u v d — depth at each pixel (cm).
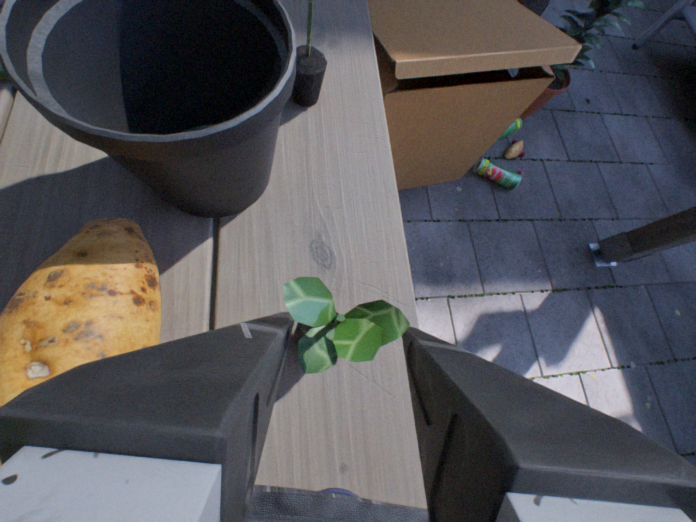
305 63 17.5
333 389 15.0
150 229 15.9
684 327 123.9
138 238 12.8
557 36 75.8
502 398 5.3
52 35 10.7
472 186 128.3
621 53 179.3
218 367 5.1
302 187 18.3
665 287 128.8
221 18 13.3
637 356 115.8
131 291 11.3
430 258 113.9
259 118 10.1
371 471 14.1
